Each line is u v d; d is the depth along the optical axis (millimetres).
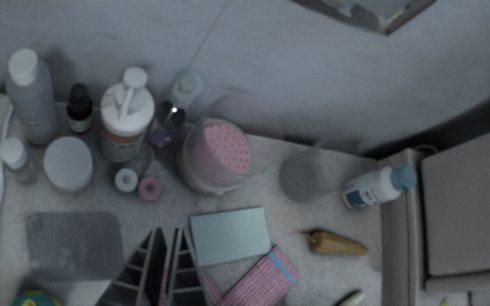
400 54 372
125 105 258
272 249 457
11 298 294
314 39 360
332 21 328
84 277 346
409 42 346
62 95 473
